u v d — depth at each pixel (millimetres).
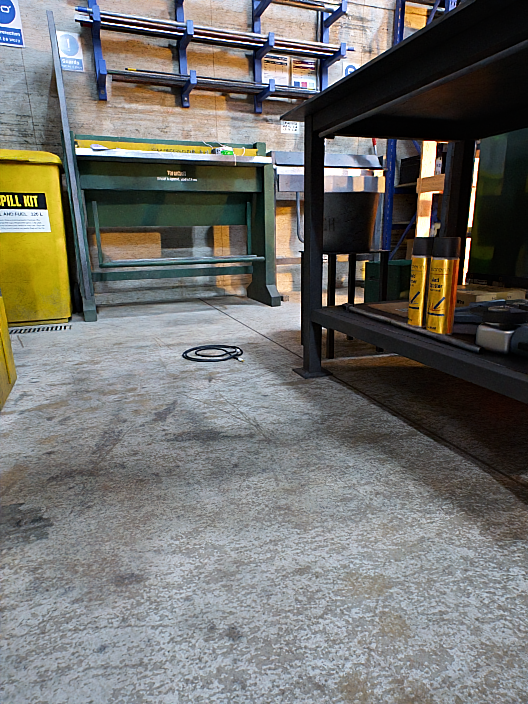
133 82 2990
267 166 2924
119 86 3021
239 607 621
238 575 678
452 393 1402
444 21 792
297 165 3328
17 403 1390
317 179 1432
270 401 1363
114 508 849
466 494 873
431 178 3054
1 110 2825
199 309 3023
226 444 1093
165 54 3075
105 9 2896
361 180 3443
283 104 3439
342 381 1531
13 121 2860
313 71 3456
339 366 1700
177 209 2990
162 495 887
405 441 1092
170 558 716
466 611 610
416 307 1218
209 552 727
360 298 3366
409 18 3641
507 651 554
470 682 517
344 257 3673
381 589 648
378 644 564
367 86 1110
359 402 1342
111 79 2995
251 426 1191
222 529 782
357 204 1683
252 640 572
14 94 2830
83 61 2917
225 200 3070
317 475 947
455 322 1263
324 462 1000
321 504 847
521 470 955
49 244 2481
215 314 2828
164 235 3349
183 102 3144
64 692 515
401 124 1499
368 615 605
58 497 889
